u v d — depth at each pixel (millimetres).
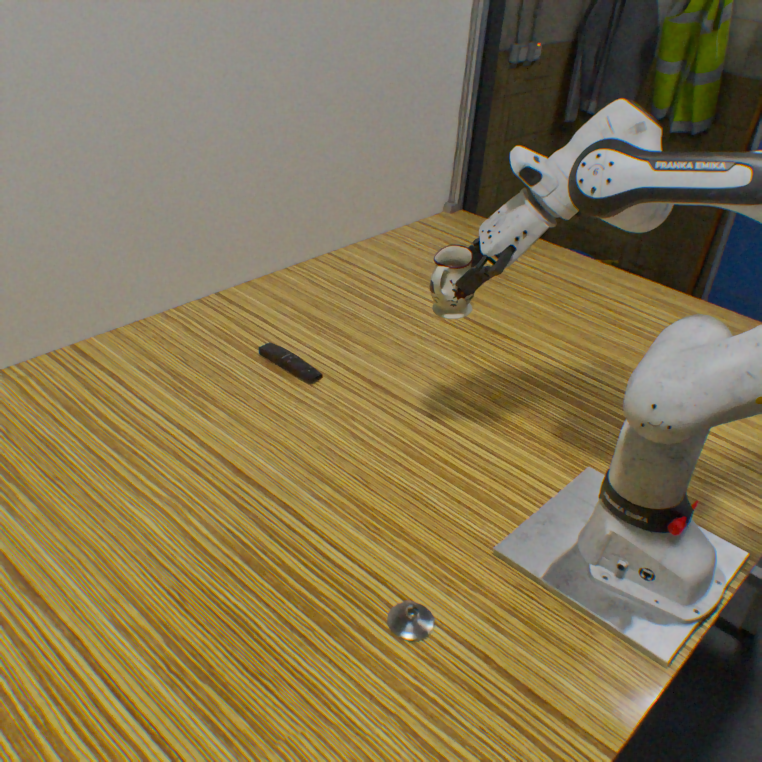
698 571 1121
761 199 907
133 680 999
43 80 1387
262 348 1664
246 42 1665
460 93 2277
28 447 1369
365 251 2166
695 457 1084
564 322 1895
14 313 1534
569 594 1153
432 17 2055
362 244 2205
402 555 1214
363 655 1055
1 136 1375
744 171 910
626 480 1114
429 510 1304
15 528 1206
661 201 965
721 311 2004
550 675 1048
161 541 1204
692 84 3285
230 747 933
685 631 1110
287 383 1592
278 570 1171
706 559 1138
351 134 2016
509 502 1334
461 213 2460
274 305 1867
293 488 1326
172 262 1766
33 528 1208
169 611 1094
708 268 3557
